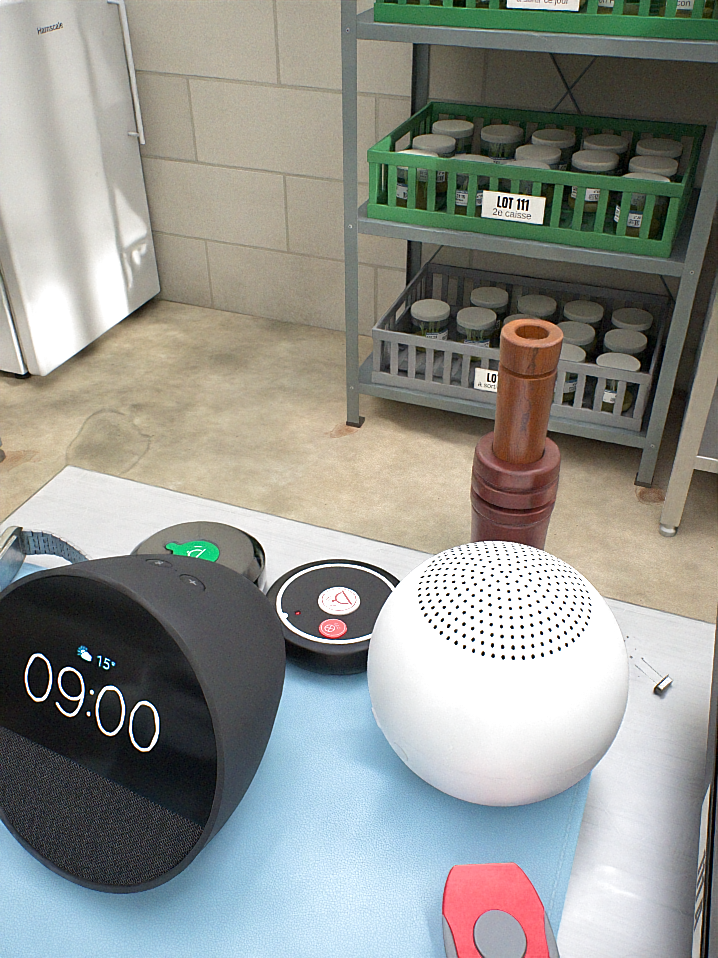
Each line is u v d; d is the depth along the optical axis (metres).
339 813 0.353
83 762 0.312
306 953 0.310
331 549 0.485
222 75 2.274
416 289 2.256
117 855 0.311
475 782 0.321
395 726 0.331
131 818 0.307
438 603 0.326
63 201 2.200
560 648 0.313
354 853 0.340
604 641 0.325
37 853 0.327
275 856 0.339
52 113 2.104
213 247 2.562
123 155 2.380
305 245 2.450
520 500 0.378
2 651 0.322
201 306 2.691
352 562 0.453
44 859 0.326
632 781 0.368
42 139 2.091
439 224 1.823
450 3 1.593
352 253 1.908
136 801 0.304
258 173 2.385
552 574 0.332
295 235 2.445
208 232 2.541
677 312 1.726
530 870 0.334
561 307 2.249
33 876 0.334
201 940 0.314
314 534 0.495
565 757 0.316
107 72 2.255
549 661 0.310
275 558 0.479
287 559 0.478
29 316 2.176
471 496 0.397
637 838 0.348
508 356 0.351
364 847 0.342
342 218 2.367
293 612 0.419
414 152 1.865
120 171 2.381
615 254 1.713
